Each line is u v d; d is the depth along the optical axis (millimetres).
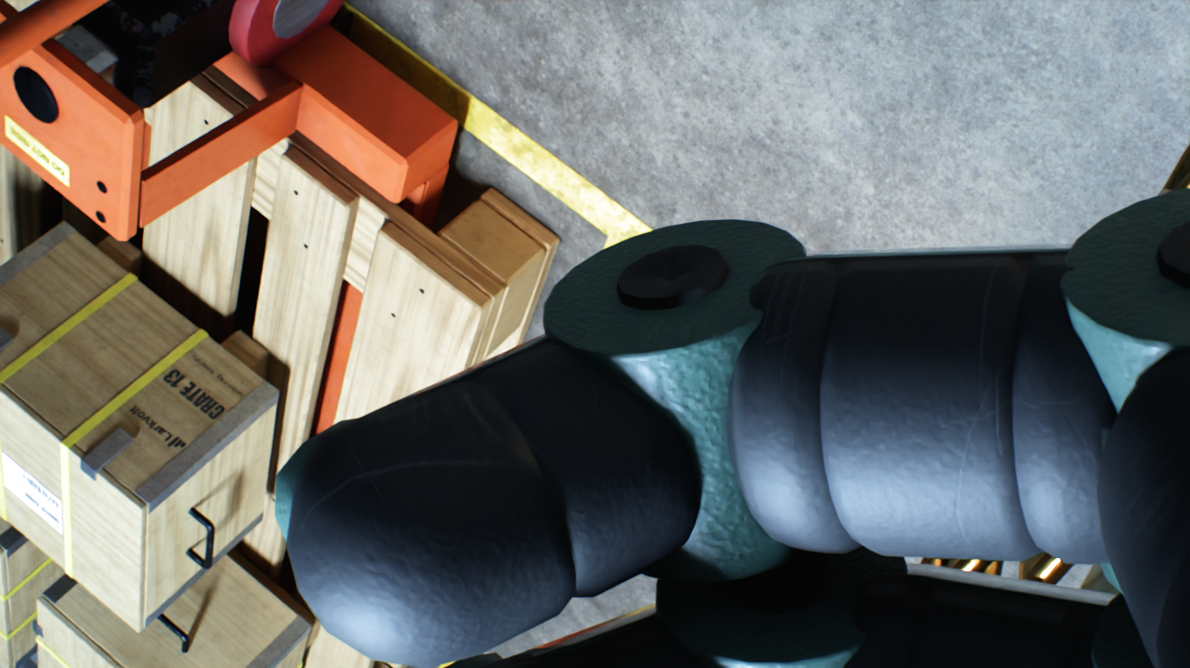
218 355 2145
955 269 74
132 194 1685
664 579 82
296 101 1861
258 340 2177
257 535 2491
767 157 1702
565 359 78
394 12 1903
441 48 1891
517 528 74
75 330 2120
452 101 1930
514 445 75
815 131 1647
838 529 77
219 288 2161
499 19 1812
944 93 1534
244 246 2108
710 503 79
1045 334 70
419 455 74
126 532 2057
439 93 1935
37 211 2331
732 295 78
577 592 79
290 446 2283
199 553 2234
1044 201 1536
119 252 2211
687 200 1802
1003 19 1455
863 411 73
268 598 2467
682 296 78
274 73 1867
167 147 2048
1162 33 1374
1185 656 57
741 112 1689
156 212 1749
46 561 2504
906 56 1536
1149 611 61
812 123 1644
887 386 72
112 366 2101
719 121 1712
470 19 1838
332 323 2087
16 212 2369
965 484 72
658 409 77
